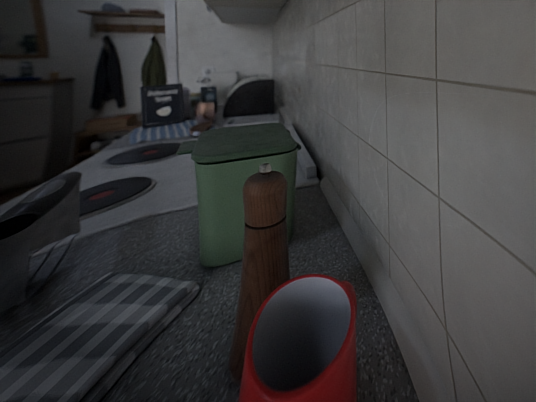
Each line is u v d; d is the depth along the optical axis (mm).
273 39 2116
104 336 376
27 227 432
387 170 380
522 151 191
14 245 431
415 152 314
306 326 289
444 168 268
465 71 238
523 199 192
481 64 222
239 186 443
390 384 311
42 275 513
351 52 502
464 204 244
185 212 597
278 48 1773
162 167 834
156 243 515
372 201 430
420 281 313
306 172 727
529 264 193
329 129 657
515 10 193
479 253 231
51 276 505
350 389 235
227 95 1797
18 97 3206
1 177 3215
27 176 3247
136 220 593
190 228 543
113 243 536
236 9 1531
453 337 271
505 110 203
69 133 3486
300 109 1037
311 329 289
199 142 491
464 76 239
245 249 327
